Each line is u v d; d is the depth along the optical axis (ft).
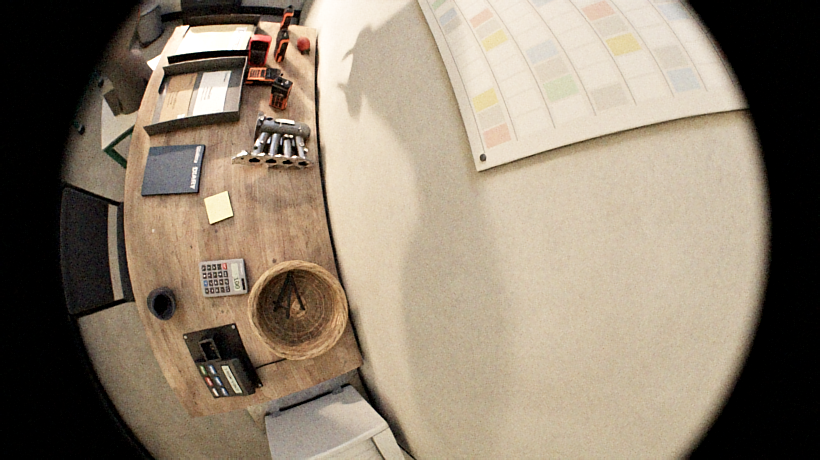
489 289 0.827
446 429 1.233
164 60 0.731
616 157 0.394
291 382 1.633
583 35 0.318
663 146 0.267
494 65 0.592
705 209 0.183
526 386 0.703
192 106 1.164
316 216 2.083
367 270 1.681
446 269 1.003
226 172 1.498
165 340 0.880
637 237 0.378
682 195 0.245
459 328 0.991
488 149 0.707
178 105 1.037
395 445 1.656
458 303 0.974
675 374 0.204
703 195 0.184
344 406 1.936
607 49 0.284
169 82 0.884
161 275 0.988
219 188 1.452
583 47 0.339
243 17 1.222
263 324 1.512
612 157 0.404
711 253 0.169
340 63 1.597
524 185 0.650
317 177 2.118
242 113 1.572
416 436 1.720
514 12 0.445
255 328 1.317
